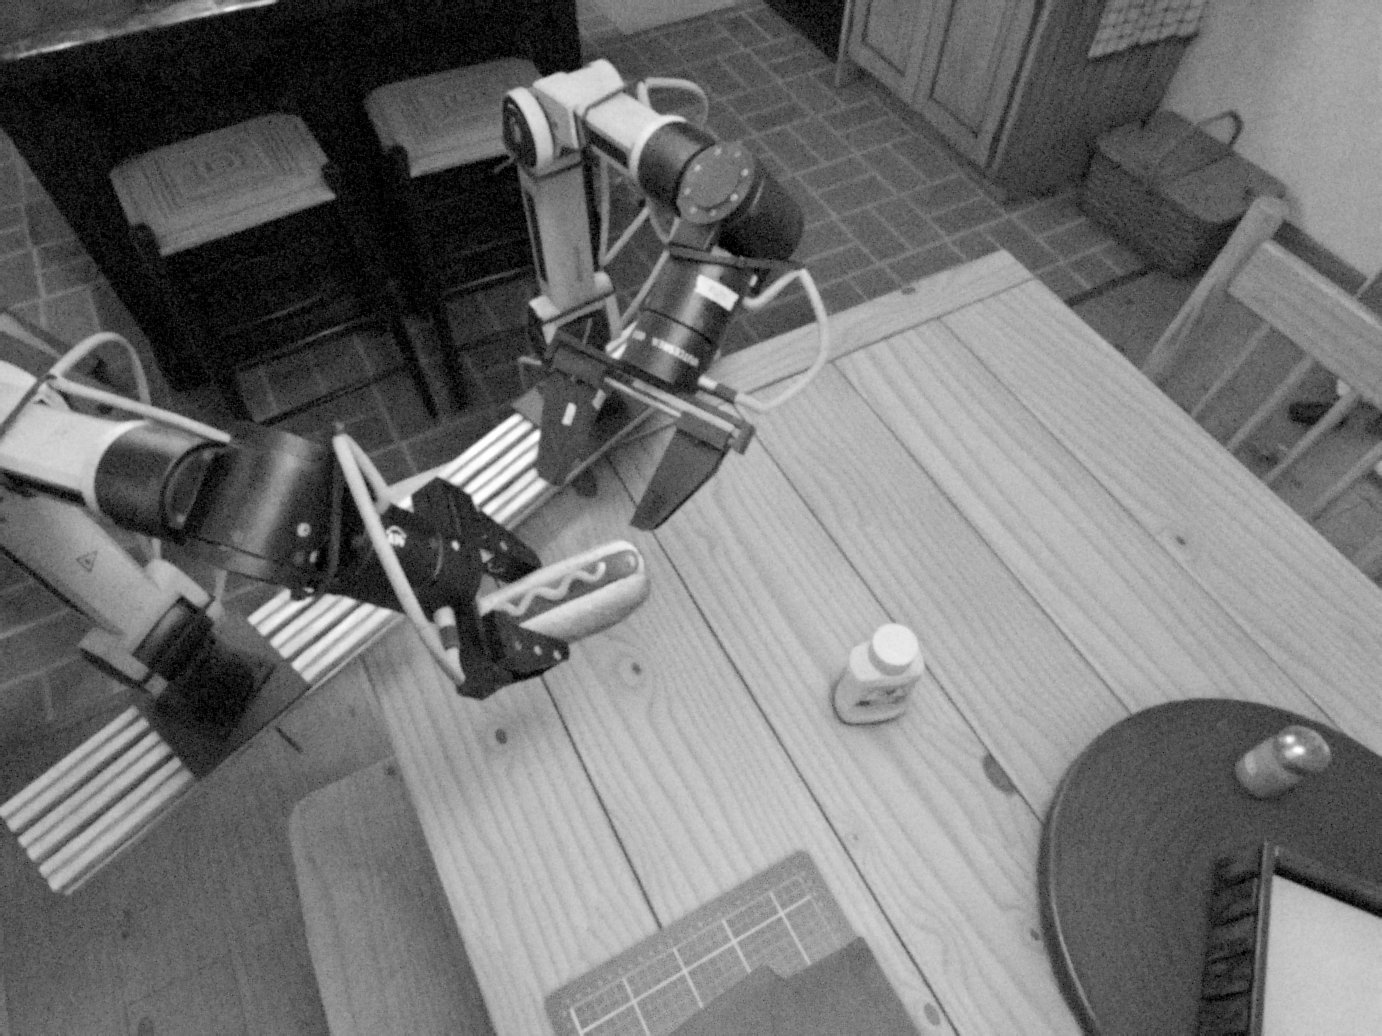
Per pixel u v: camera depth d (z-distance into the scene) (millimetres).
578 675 940
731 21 3185
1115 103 2504
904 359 1205
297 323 2177
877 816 861
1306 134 2282
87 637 717
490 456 1065
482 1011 1031
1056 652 961
